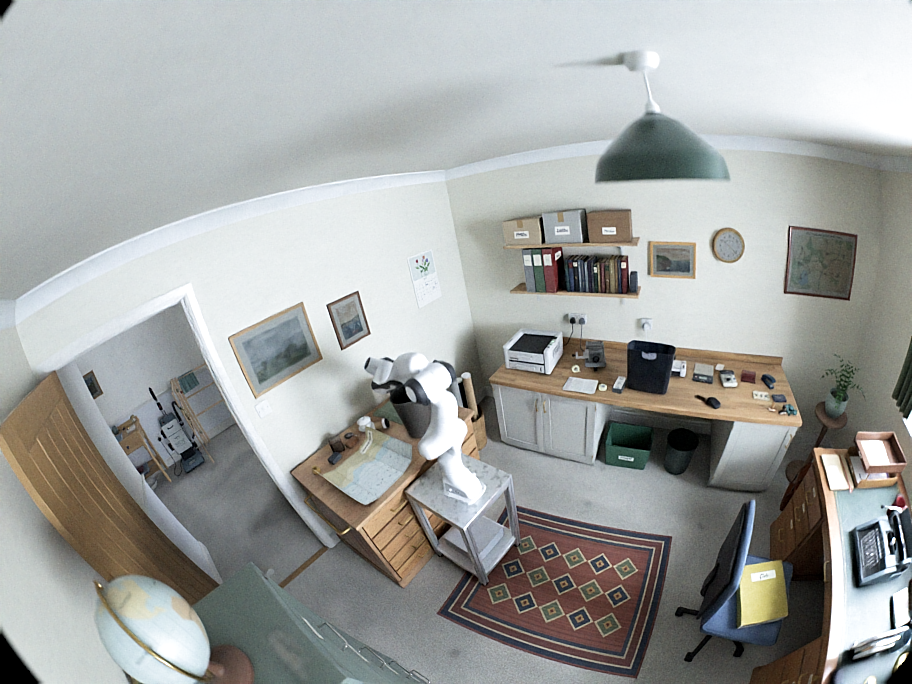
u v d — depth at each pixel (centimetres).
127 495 82.9
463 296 306.8
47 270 45.8
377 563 161.0
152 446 263.1
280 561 177.4
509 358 243.7
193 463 281.3
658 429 243.1
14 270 24.9
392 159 150.9
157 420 277.6
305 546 192.6
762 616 52.7
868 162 66.5
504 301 290.1
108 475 73.9
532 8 31.2
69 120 12.5
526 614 131.9
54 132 11.4
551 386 216.6
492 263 280.7
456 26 35.5
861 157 69.2
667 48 40.1
